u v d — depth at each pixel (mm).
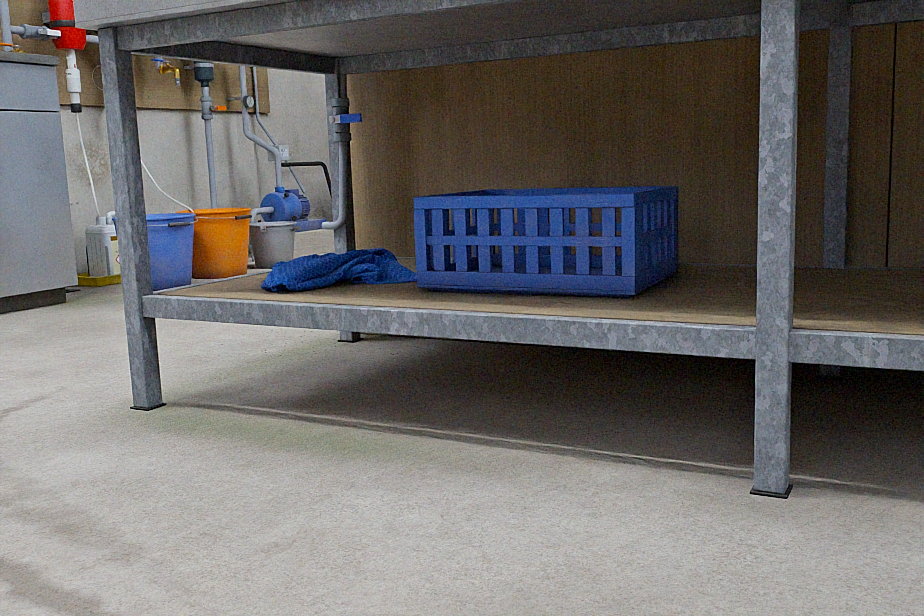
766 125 1126
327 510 1202
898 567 981
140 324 1712
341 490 1274
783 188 1128
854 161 1796
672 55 1931
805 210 1853
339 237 2293
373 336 2396
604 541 1074
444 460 1385
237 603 955
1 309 3029
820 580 958
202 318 1642
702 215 1953
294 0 1436
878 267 1735
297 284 1683
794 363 1911
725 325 1217
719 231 1942
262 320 1575
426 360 2085
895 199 1772
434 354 2146
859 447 1376
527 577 990
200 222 3705
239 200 4774
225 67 4611
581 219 1480
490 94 2144
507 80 2118
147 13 1540
